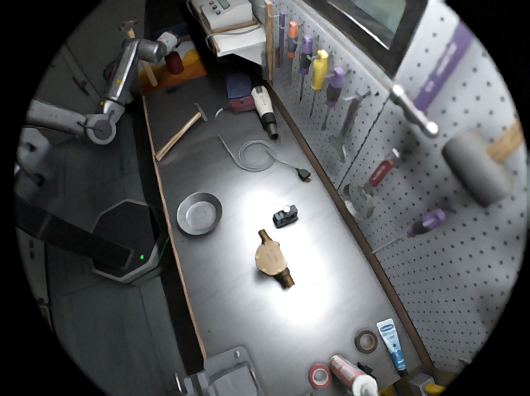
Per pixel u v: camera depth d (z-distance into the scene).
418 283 0.493
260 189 0.818
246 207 0.788
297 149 0.895
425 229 0.372
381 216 0.551
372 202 0.534
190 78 1.091
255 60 0.816
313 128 0.732
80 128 0.620
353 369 0.450
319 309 0.647
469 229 0.324
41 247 1.489
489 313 0.313
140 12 1.560
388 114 0.409
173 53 1.039
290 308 0.649
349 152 0.585
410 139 0.382
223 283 0.680
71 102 1.776
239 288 0.674
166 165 0.865
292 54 0.611
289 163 0.867
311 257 0.713
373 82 0.412
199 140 0.917
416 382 0.564
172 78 1.095
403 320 0.610
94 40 1.560
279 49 0.666
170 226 0.759
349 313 0.641
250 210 0.783
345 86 0.497
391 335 0.602
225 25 0.782
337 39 0.469
